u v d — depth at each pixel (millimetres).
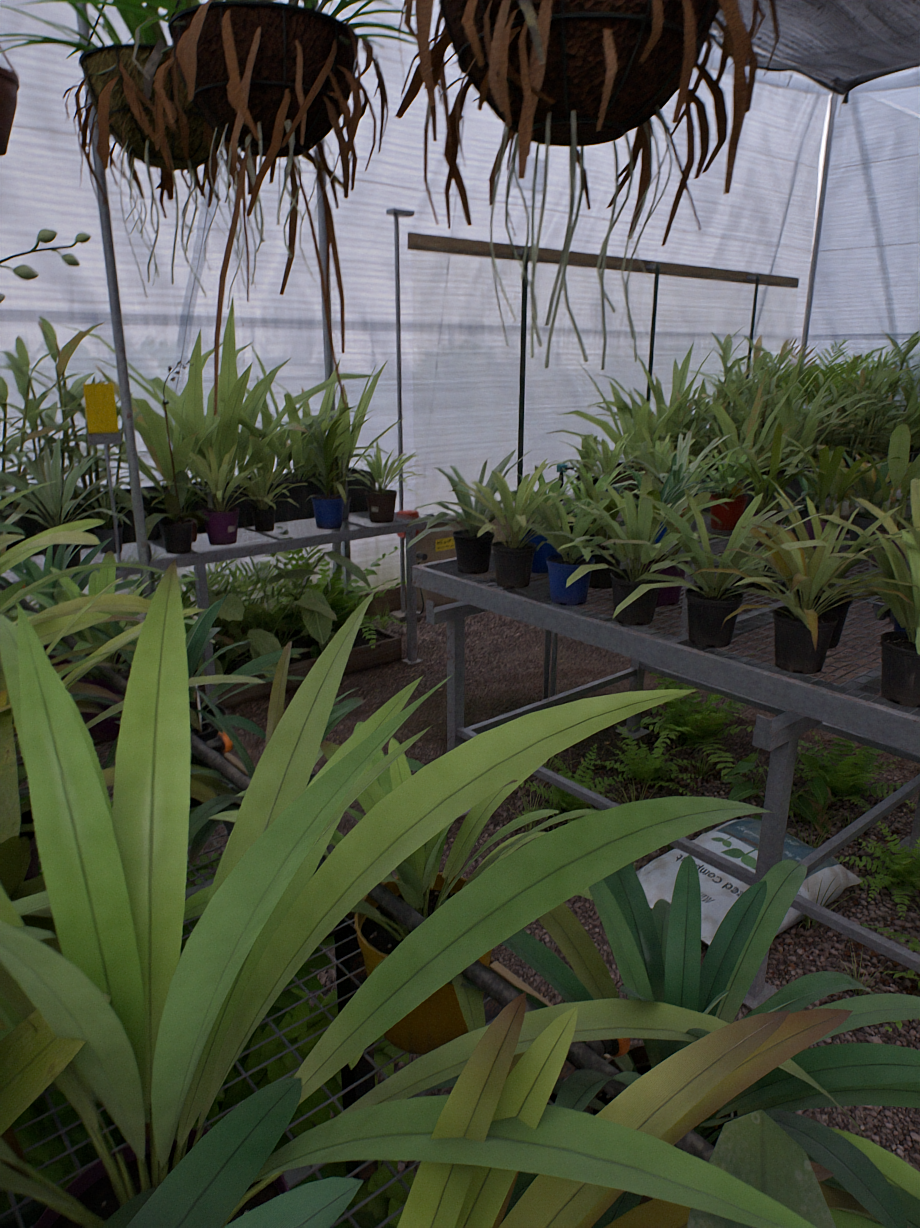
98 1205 526
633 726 3313
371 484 4088
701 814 558
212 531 3345
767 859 1852
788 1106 545
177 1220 377
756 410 4471
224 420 3396
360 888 436
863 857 2443
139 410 3464
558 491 2722
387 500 3784
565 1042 334
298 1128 1233
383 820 453
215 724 1005
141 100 1084
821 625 1704
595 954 660
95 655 907
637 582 2012
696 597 1911
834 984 515
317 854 488
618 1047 565
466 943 495
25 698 502
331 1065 488
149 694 556
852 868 2467
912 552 1613
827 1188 424
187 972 359
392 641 4063
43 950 350
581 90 594
